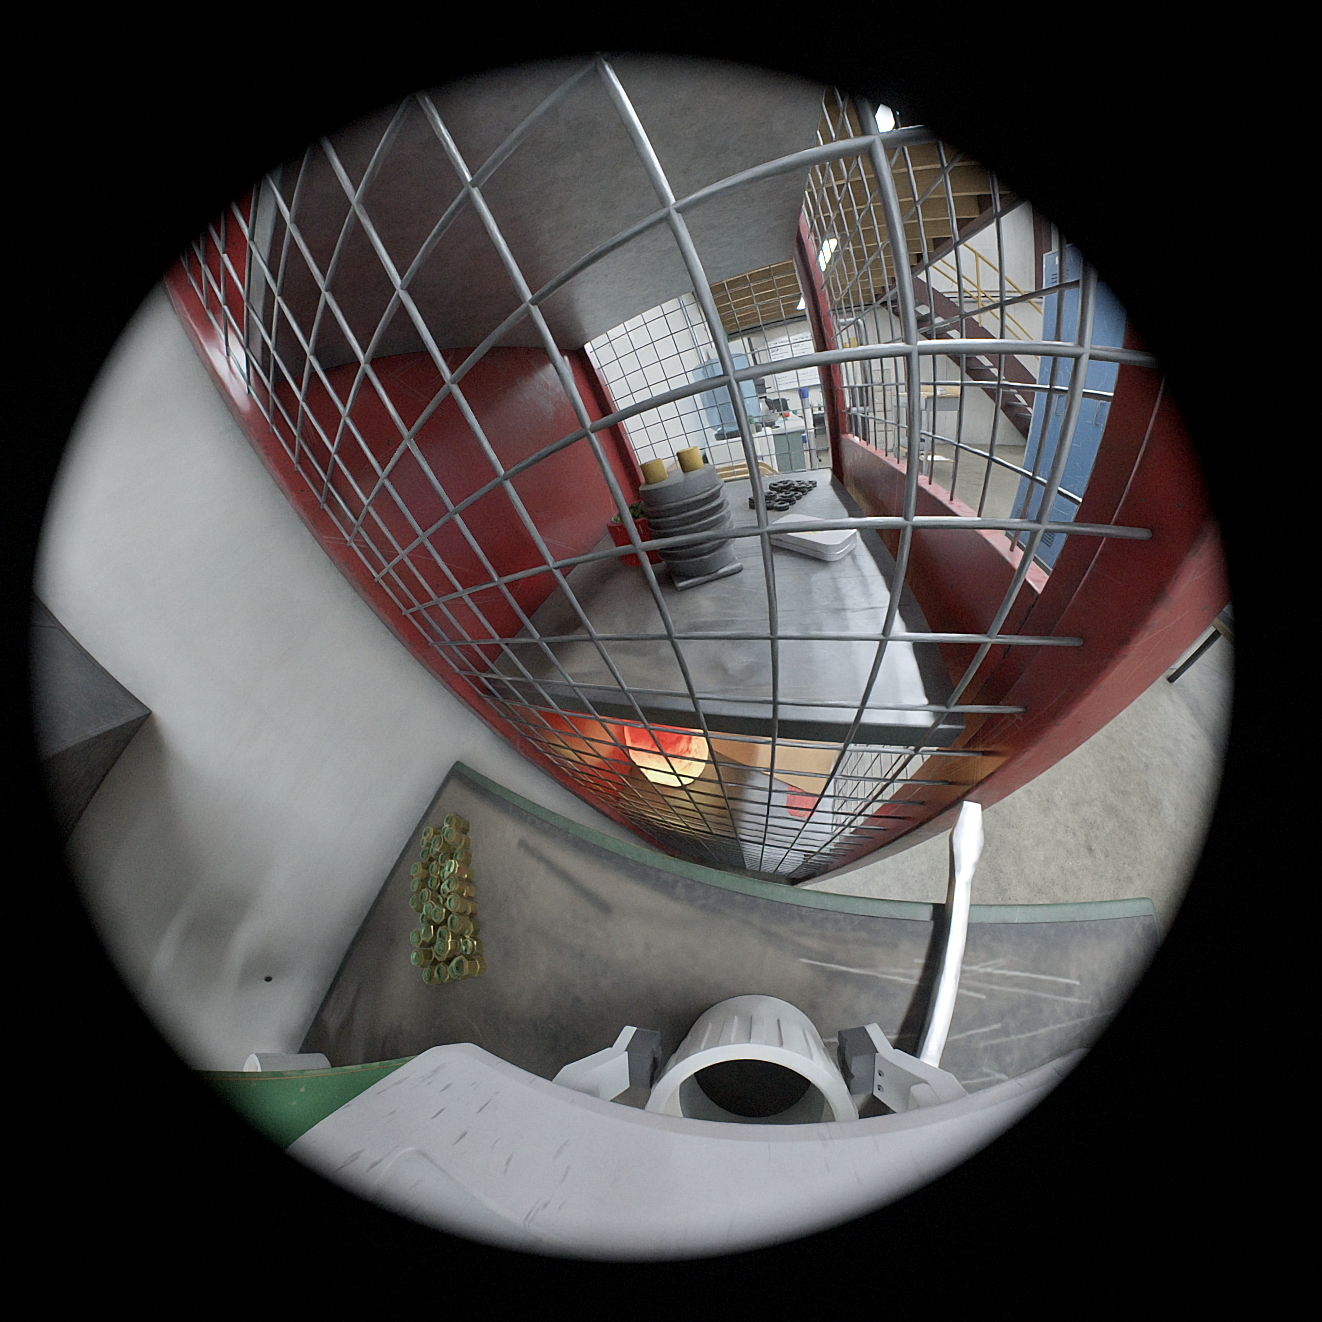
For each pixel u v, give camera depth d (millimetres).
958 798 96
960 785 97
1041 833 349
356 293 75
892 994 58
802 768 479
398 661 251
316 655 179
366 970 128
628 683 224
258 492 116
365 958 137
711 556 255
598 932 134
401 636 225
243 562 117
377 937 153
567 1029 92
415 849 220
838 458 397
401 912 170
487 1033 92
